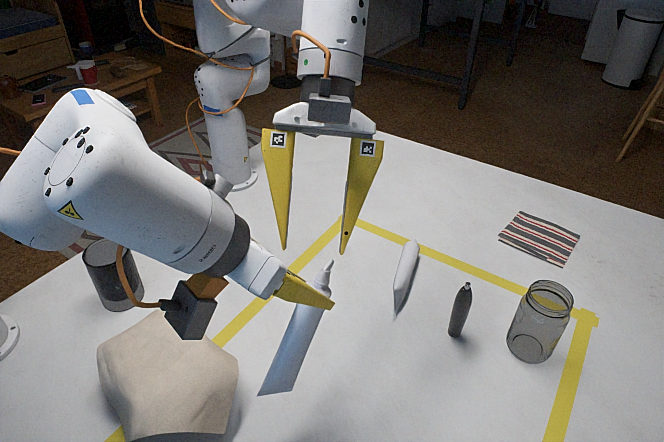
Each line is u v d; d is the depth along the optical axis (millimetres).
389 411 686
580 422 670
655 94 2559
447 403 697
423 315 836
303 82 514
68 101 349
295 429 662
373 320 826
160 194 325
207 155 2819
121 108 372
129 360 641
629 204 2454
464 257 961
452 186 1176
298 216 1070
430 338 795
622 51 3688
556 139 3045
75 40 4352
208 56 954
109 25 4508
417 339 793
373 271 926
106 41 4562
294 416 679
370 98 3549
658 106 3039
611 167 2764
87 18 4307
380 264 943
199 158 2789
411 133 3086
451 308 849
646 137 3094
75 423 662
